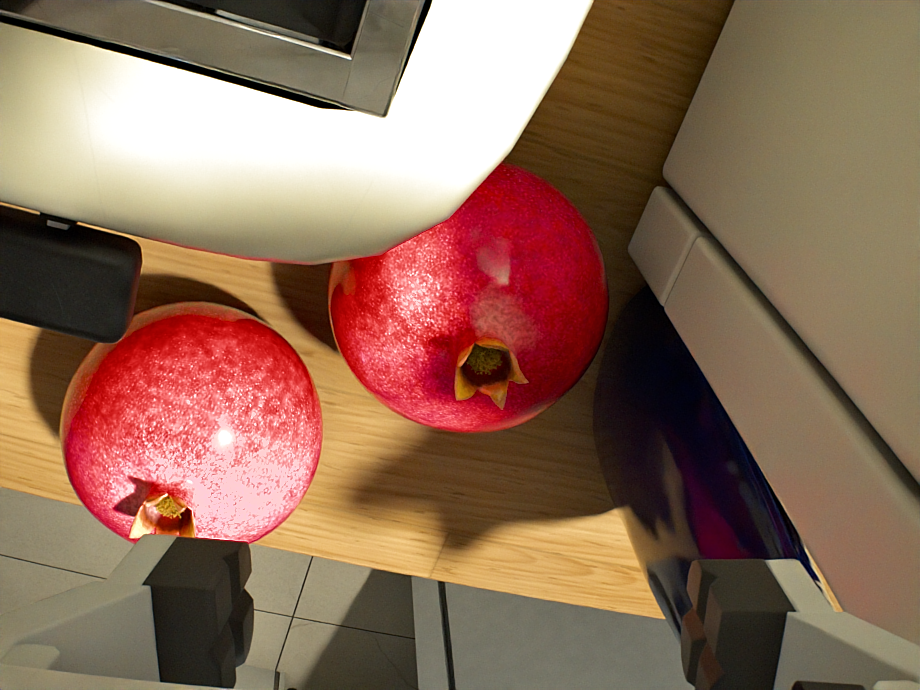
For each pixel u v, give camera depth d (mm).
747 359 235
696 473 279
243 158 129
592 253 284
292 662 1656
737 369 239
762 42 267
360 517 407
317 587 1565
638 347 335
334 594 1577
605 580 441
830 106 223
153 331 294
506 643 1227
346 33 130
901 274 183
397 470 396
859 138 208
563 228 276
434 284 265
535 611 1271
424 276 265
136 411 280
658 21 310
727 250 263
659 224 311
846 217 207
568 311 275
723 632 105
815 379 206
